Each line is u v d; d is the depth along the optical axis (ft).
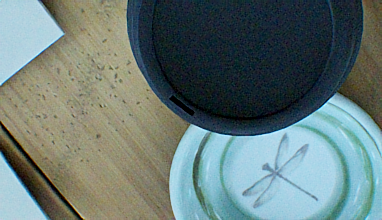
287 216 1.010
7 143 1.045
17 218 1.052
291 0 0.587
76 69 0.993
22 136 1.038
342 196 0.988
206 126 0.619
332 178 0.982
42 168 1.054
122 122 1.014
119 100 1.003
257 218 1.015
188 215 0.979
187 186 0.974
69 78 0.999
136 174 1.041
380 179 0.940
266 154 0.980
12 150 1.048
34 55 0.961
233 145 0.978
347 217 0.991
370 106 0.970
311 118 0.950
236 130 0.618
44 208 1.078
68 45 0.982
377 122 0.977
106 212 1.069
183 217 0.972
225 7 0.593
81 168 1.047
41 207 1.078
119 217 1.069
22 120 1.029
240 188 1.002
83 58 0.987
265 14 0.593
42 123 1.028
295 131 0.963
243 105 0.618
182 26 0.600
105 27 0.968
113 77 0.992
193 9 0.596
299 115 0.611
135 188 1.049
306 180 0.987
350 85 0.963
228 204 1.009
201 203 0.998
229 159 0.986
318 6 0.587
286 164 0.981
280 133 0.967
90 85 1.000
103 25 0.967
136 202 1.057
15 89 1.013
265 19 0.594
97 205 1.066
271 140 0.972
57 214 1.079
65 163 1.047
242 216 1.014
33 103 1.018
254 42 0.601
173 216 1.059
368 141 0.925
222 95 0.616
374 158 0.936
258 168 0.988
